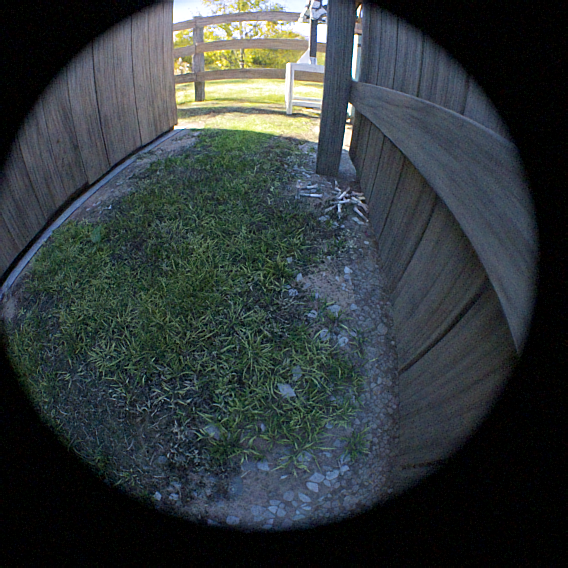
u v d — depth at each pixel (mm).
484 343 134
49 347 345
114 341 382
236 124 1424
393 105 300
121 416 284
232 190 771
